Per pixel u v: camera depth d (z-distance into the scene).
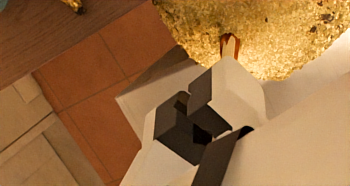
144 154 0.162
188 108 0.158
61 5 0.657
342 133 0.095
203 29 0.197
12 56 0.740
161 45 1.579
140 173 0.160
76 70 1.771
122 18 1.585
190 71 0.636
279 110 0.614
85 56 1.723
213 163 0.116
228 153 0.114
